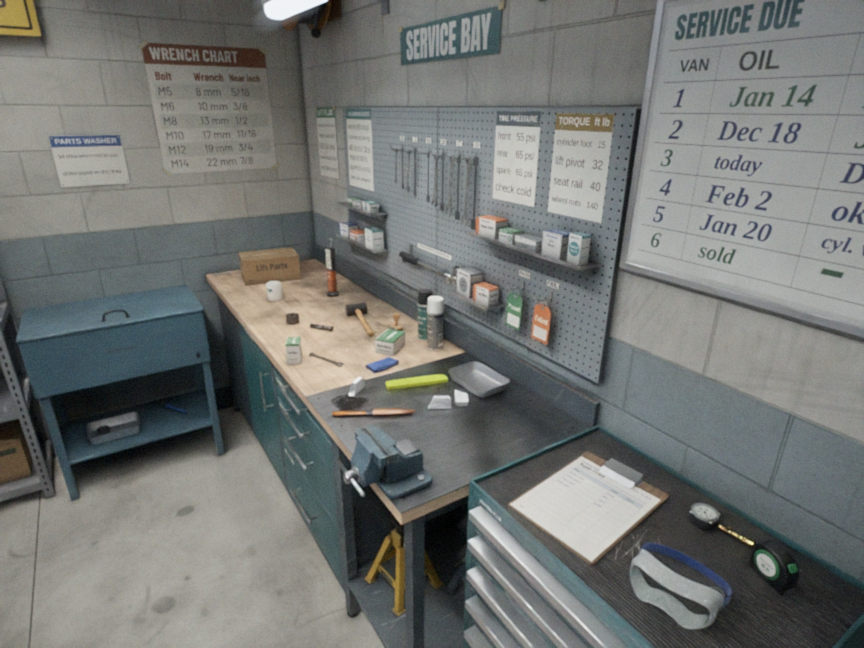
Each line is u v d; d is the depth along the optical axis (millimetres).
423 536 1362
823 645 898
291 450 2084
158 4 2553
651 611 957
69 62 2445
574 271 1517
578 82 1406
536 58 1513
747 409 1193
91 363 2429
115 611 2024
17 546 2321
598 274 1445
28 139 2455
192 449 2988
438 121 1934
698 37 1106
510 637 1256
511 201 1684
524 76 1566
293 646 1896
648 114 1237
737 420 1218
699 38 1105
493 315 1885
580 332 1544
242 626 1969
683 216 1213
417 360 2023
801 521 1141
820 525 1109
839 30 906
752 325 1146
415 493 1322
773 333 1113
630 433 1494
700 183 1164
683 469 1368
